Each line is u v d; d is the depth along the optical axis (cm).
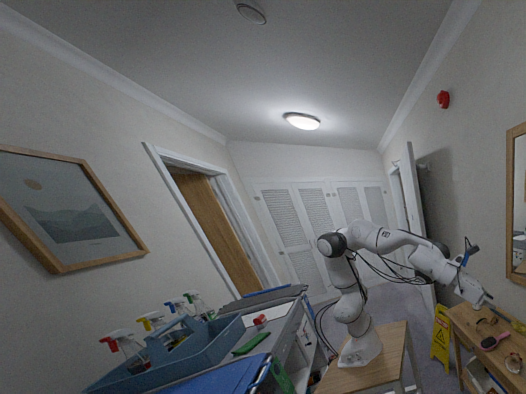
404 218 315.4
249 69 112.6
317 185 265.1
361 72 123.3
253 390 67.6
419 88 139.8
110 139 99.5
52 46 85.4
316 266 287.2
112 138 100.6
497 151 92.1
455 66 102.5
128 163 104.8
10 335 57.5
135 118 116.3
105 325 78.0
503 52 76.3
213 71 111.7
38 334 62.2
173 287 109.5
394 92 148.4
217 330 97.7
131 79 112.3
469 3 82.4
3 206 61.3
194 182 179.6
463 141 112.9
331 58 109.7
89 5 73.7
